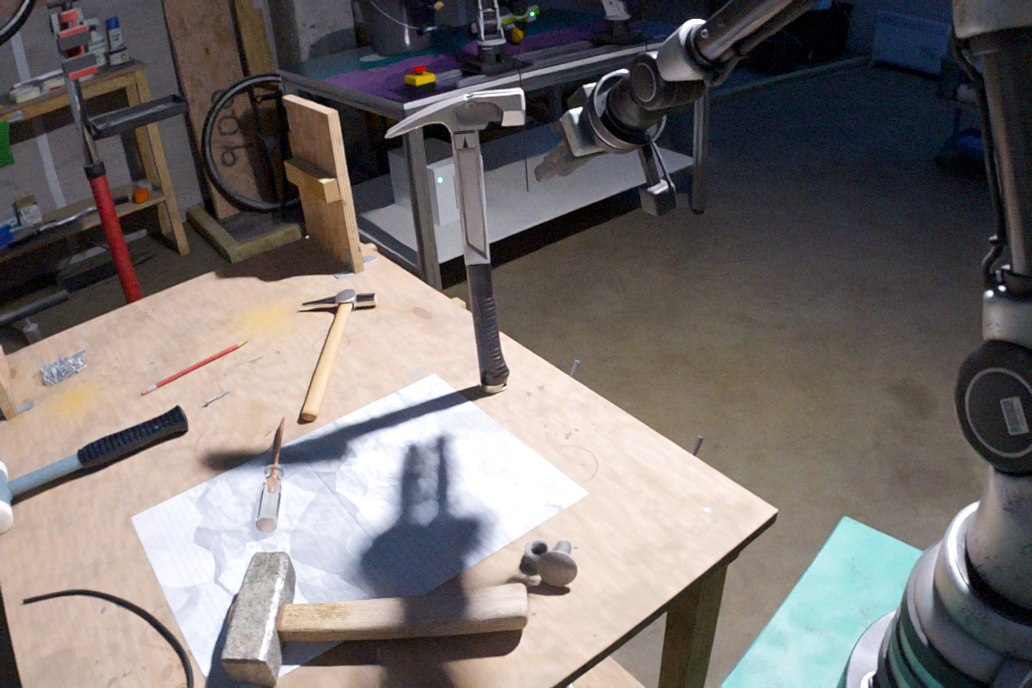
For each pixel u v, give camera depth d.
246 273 1.295
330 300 1.150
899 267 2.795
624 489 0.794
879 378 2.212
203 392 0.995
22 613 0.669
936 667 0.393
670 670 0.897
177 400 0.983
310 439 0.897
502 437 0.879
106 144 3.291
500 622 0.628
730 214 3.286
